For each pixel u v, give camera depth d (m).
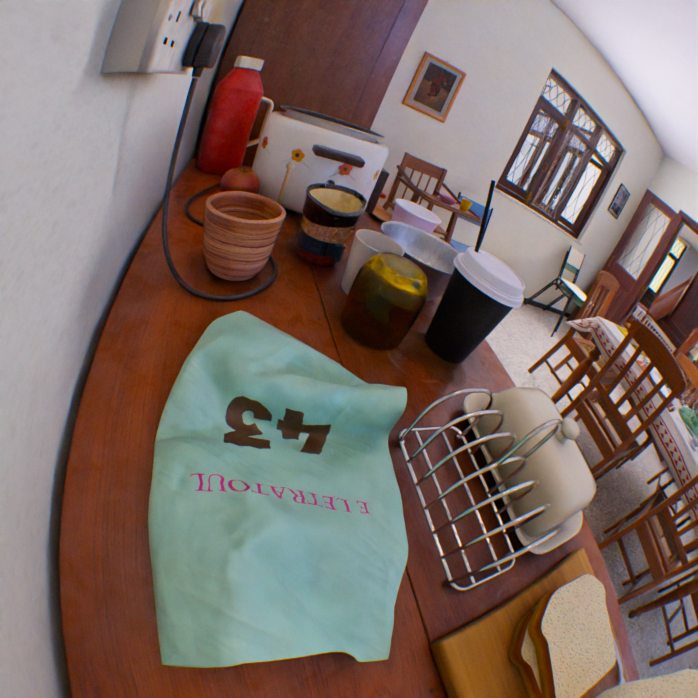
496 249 2.780
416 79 1.614
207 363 0.245
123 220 0.298
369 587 0.161
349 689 0.121
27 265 0.118
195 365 0.241
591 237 2.884
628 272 2.832
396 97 1.711
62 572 0.112
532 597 0.179
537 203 2.546
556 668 0.108
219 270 0.343
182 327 0.294
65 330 0.188
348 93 0.716
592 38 1.178
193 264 0.369
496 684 0.119
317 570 0.154
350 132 0.475
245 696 0.103
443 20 1.291
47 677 0.054
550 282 3.023
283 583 0.134
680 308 4.298
